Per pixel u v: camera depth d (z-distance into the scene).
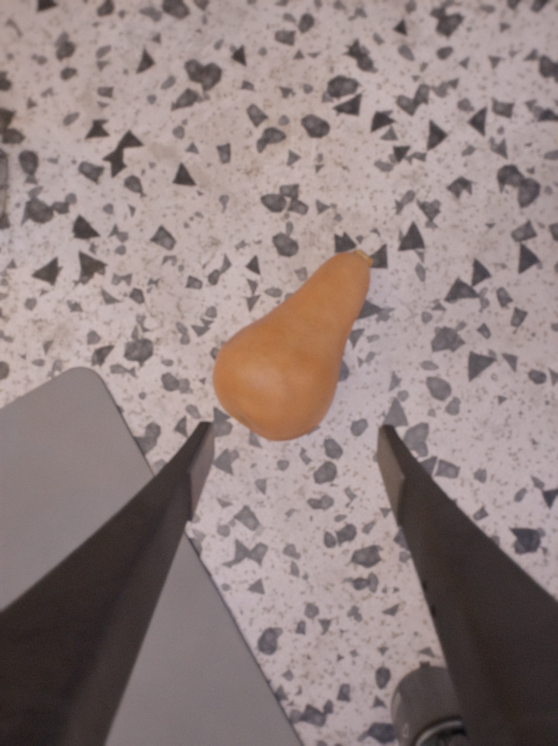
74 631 0.080
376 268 0.356
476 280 0.353
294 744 0.347
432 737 0.286
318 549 0.353
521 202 0.353
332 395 0.311
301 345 0.298
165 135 0.365
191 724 0.350
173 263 0.362
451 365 0.352
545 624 0.083
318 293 0.318
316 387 0.297
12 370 0.366
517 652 0.077
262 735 0.348
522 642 0.079
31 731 0.064
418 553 0.118
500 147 0.355
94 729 0.076
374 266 0.356
